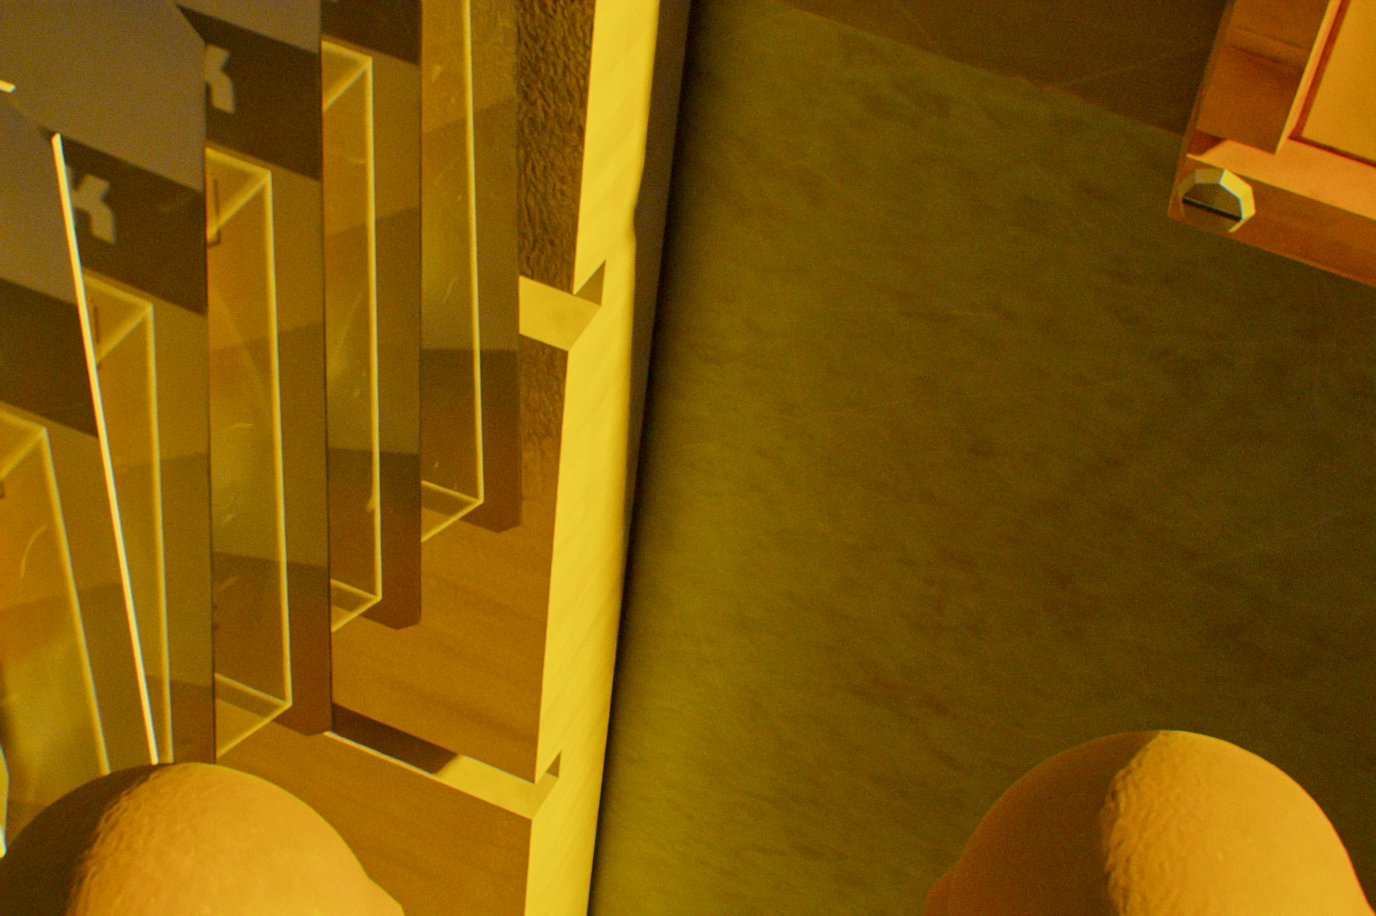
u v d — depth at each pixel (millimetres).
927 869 375
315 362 226
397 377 252
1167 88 257
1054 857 100
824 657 349
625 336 300
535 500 301
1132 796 100
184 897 98
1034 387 295
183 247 192
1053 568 316
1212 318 277
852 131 279
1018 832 101
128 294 199
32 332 177
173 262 194
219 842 100
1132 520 304
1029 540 314
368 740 360
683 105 286
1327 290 267
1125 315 281
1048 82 263
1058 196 273
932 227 284
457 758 359
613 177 268
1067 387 293
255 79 202
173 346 202
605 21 246
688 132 289
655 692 371
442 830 366
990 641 331
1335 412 279
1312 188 241
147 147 186
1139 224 271
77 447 185
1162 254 273
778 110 281
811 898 394
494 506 291
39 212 167
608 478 319
